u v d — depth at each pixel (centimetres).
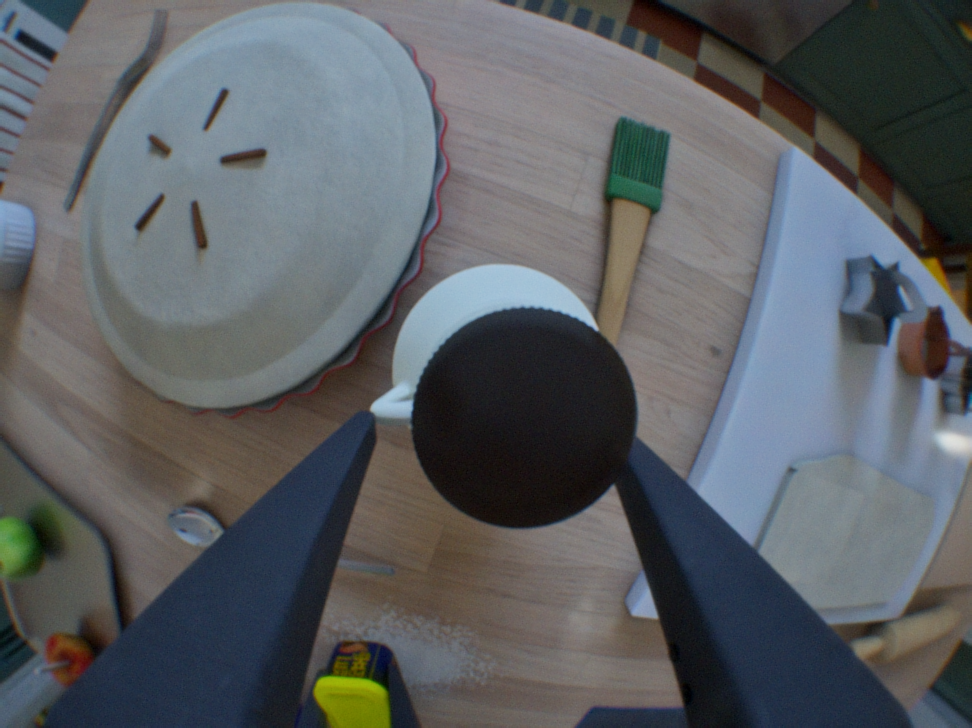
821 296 21.3
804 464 21.5
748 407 21.7
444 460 6.7
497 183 22.0
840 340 21.6
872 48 63.2
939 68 49.0
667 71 21.5
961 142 63.9
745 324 22.9
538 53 21.3
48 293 21.1
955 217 95.4
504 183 22.0
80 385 22.0
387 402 10.4
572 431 6.7
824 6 60.8
